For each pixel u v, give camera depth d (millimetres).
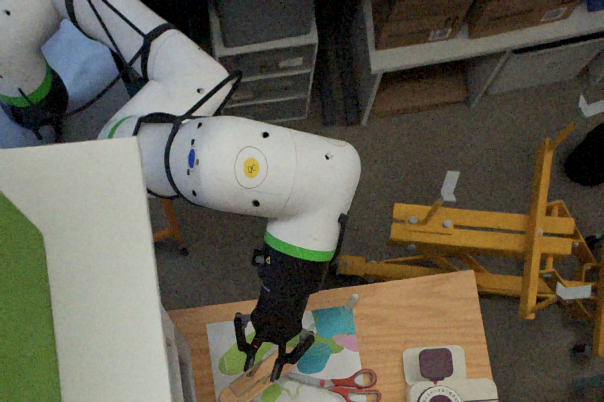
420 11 1579
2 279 312
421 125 2012
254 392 886
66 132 1227
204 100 673
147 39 932
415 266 1872
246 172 580
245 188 592
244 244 1972
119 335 389
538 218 1440
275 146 592
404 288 1025
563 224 1484
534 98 2019
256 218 1982
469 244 1480
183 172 626
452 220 1478
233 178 578
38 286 368
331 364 1011
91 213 398
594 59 1994
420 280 1026
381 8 1631
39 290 369
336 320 1019
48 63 1241
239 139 569
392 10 1553
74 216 397
